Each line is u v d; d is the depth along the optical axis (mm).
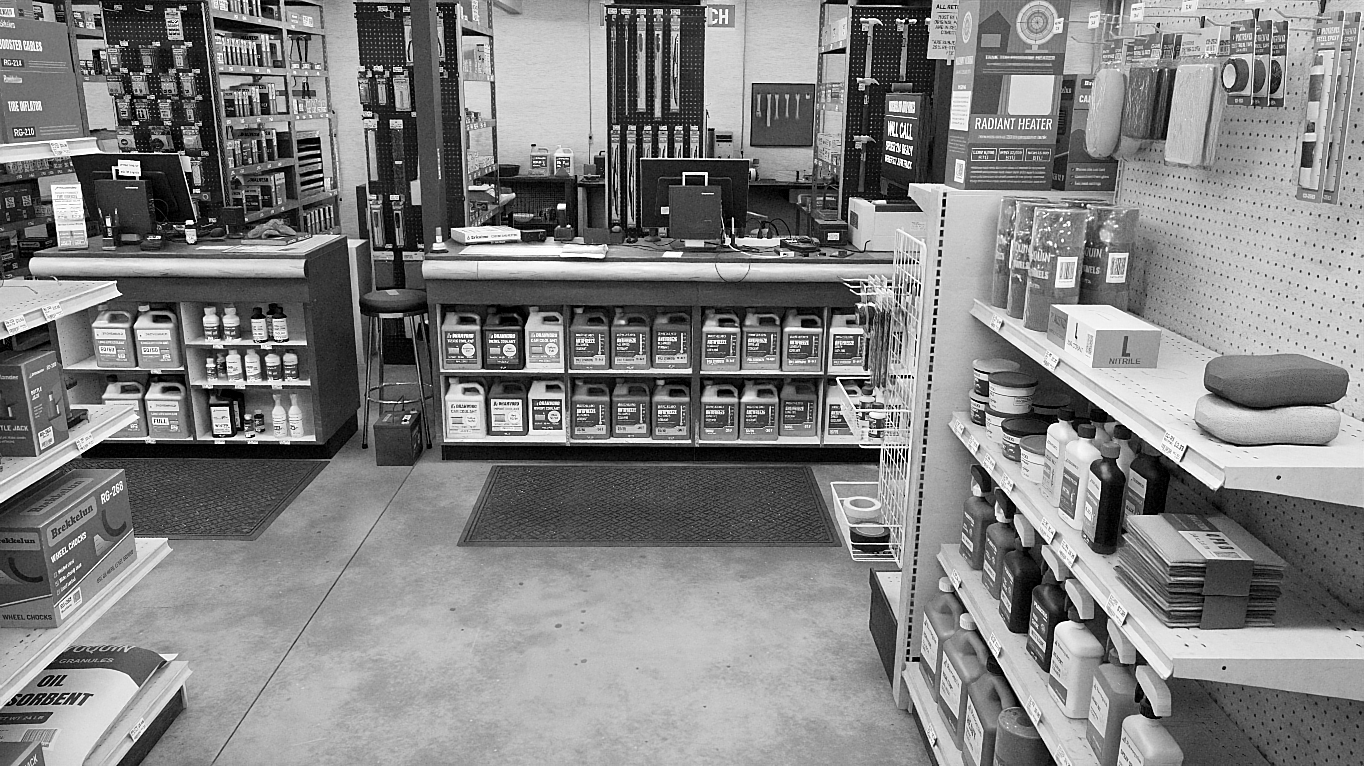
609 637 3316
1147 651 1585
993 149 2684
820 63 7198
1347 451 1497
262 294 4558
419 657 3188
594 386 4788
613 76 6023
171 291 4551
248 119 6631
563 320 4624
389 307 4848
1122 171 2506
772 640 3308
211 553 3887
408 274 6254
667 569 3794
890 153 5045
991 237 2576
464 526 4151
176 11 5845
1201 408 1555
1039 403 2516
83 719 2455
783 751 2750
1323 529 1737
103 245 4550
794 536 4079
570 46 9814
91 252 4503
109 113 9944
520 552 3922
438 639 3294
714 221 4709
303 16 7715
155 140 6018
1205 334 2123
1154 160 2352
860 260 4539
